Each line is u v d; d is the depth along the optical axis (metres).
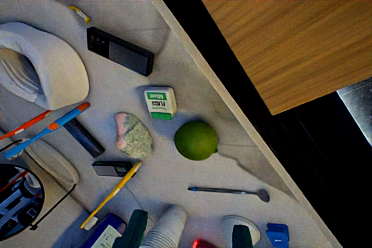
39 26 0.448
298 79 0.364
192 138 0.378
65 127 0.558
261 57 0.367
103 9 0.378
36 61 0.393
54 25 0.433
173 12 0.412
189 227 0.614
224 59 0.477
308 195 0.516
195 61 0.365
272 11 0.330
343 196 0.662
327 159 0.685
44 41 0.413
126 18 0.371
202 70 0.369
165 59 0.382
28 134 0.677
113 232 0.698
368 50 0.315
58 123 0.447
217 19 0.363
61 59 0.417
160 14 0.347
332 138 0.794
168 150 0.493
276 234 0.470
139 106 0.458
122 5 0.362
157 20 0.353
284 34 0.339
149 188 0.592
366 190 0.835
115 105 0.482
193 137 0.378
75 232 0.750
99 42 0.391
